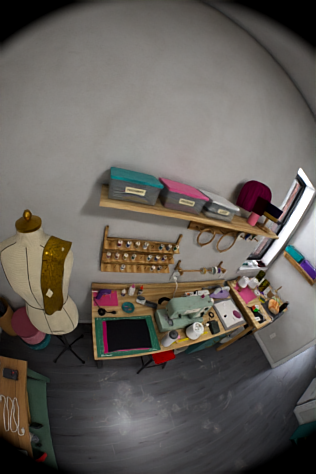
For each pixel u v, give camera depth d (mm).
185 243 1201
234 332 1937
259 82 534
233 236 1288
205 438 732
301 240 1595
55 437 466
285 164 968
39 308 613
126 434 712
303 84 446
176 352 1449
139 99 551
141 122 626
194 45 386
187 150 768
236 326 1290
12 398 338
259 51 379
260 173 972
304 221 1559
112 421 797
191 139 733
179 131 693
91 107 520
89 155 659
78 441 519
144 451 582
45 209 746
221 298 1559
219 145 784
